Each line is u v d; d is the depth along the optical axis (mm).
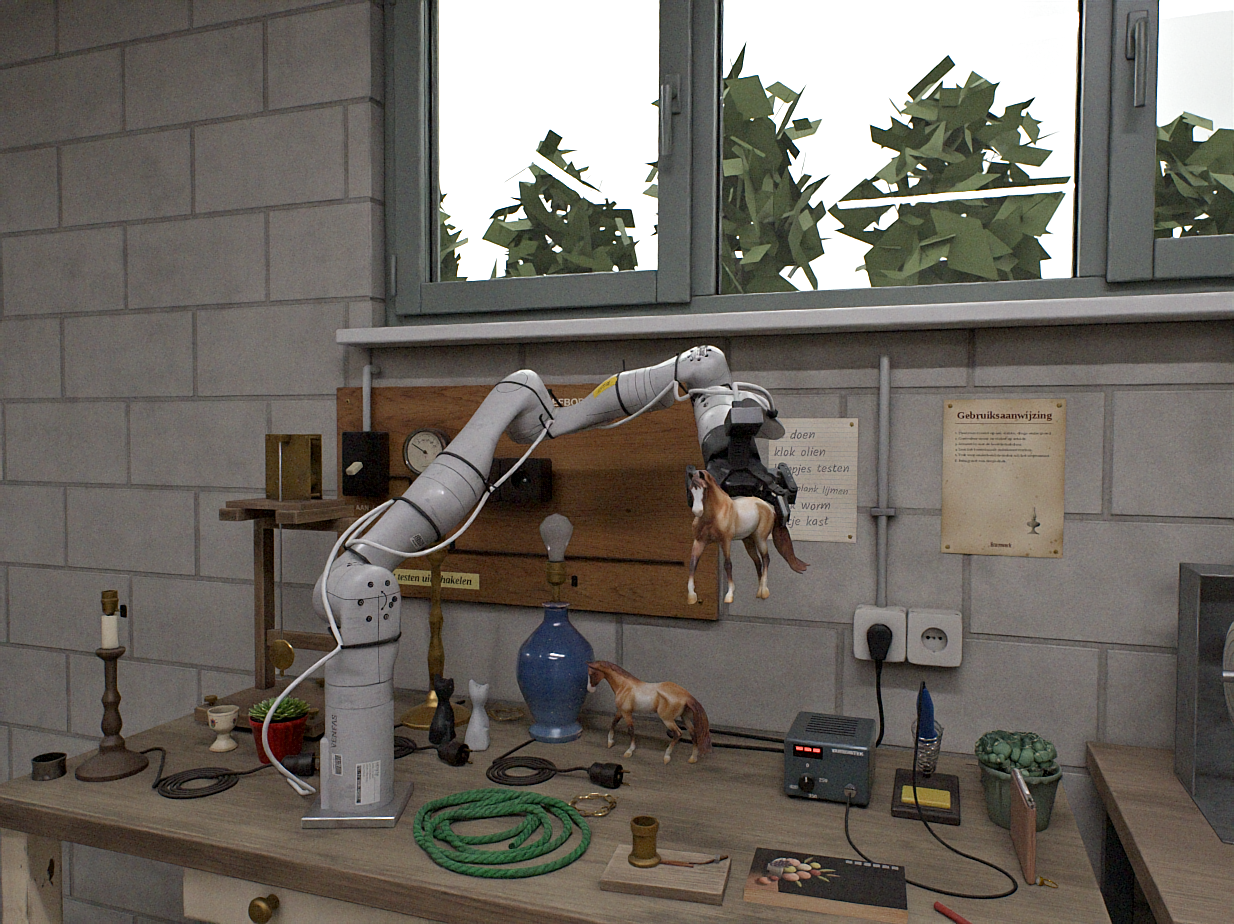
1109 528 1376
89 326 2070
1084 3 1410
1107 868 1337
